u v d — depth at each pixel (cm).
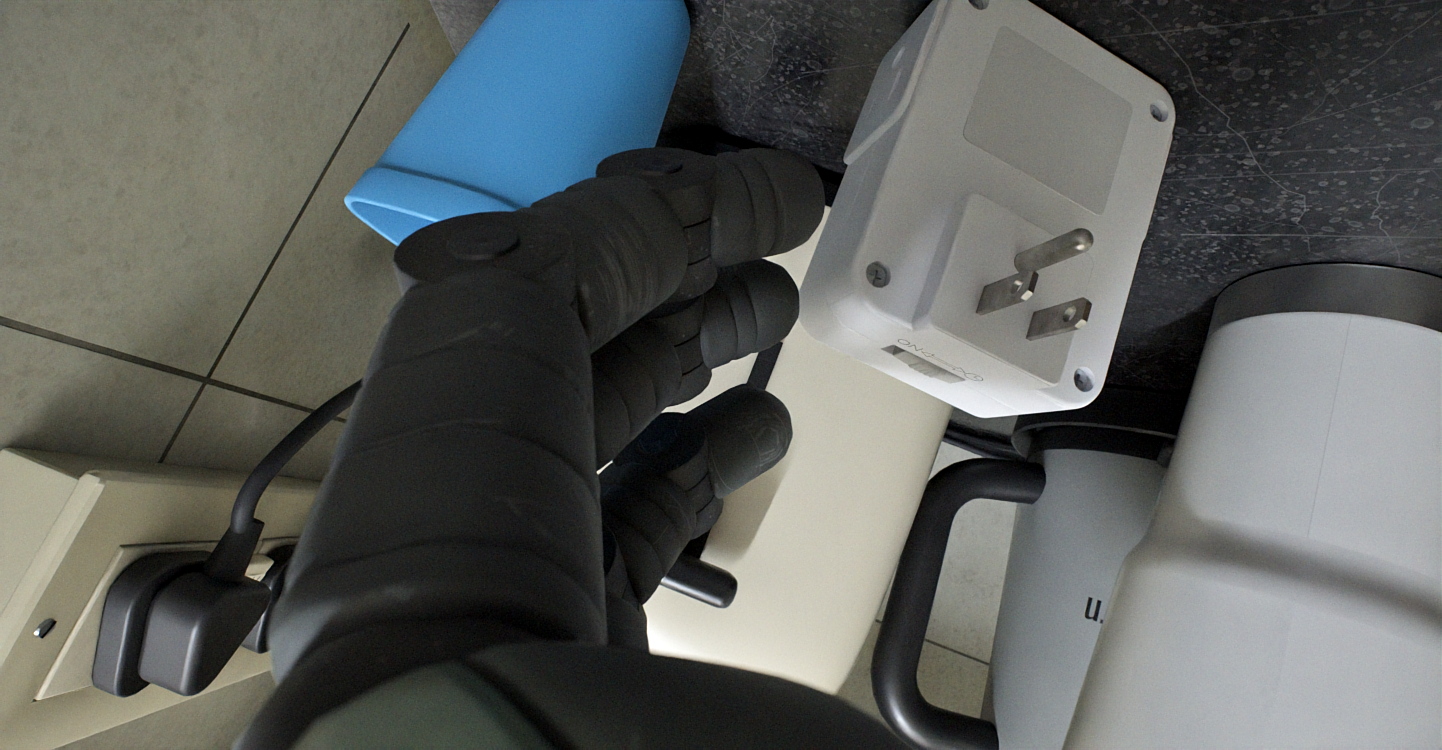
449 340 6.3
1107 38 17.2
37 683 19.0
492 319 6.6
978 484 39.1
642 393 11.3
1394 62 15.0
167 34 19.1
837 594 24.8
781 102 24.6
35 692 19.0
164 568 20.7
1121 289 16.6
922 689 56.8
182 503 21.9
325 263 29.7
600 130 18.6
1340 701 17.1
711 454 13.4
